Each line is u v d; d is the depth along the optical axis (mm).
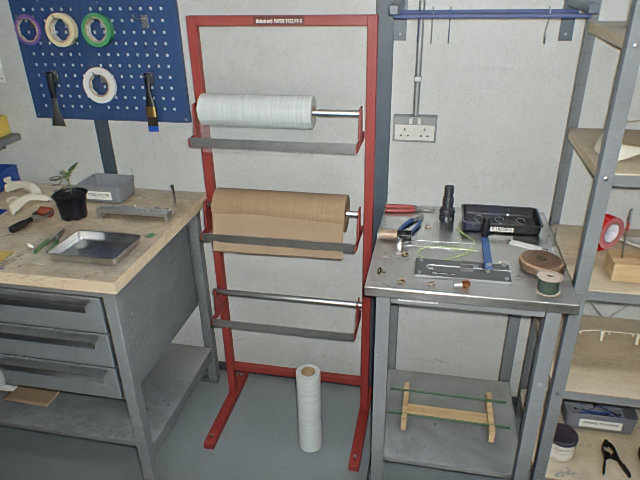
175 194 2150
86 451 2173
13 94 2178
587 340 1926
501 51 1754
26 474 2079
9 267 1646
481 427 1976
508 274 1531
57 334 1714
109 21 1906
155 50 1957
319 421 2098
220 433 2229
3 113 2226
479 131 1877
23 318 1734
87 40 1933
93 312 1662
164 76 1992
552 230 1890
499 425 1922
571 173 1876
